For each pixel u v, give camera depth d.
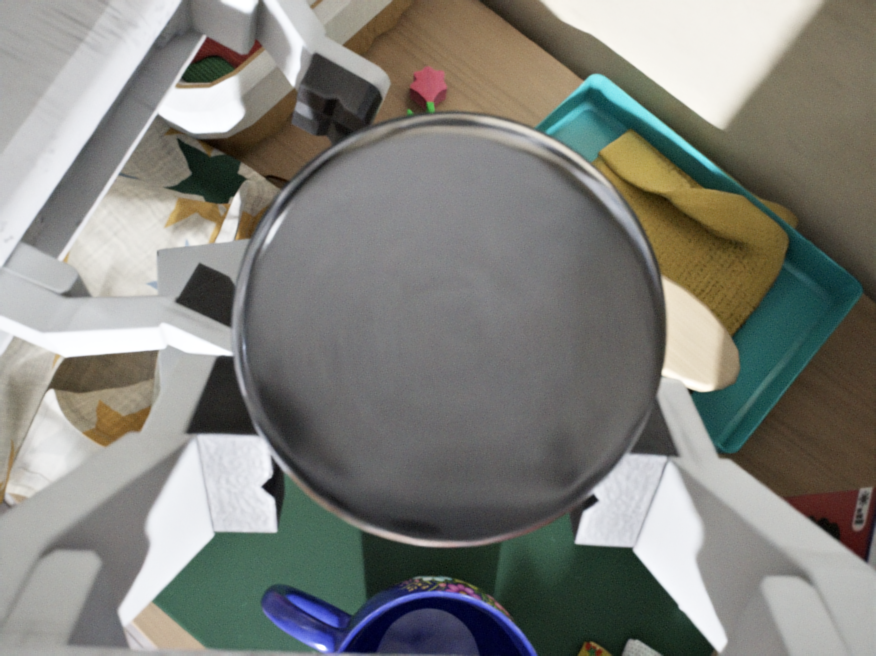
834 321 0.444
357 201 0.066
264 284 0.067
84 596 0.062
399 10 0.508
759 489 0.080
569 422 0.069
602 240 0.067
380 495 0.070
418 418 0.069
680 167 0.489
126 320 0.131
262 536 0.406
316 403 0.069
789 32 0.392
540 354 0.068
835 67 0.388
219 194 0.449
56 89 0.129
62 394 0.395
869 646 0.064
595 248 0.067
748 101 0.447
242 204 0.400
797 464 0.440
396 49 0.514
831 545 0.073
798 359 0.443
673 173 0.475
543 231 0.067
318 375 0.068
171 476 0.079
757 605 0.068
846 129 0.412
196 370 0.089
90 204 0.154
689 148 0.471
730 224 0.458
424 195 0.066
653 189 0.462
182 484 0.081
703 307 0.419
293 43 0.161
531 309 0.068
